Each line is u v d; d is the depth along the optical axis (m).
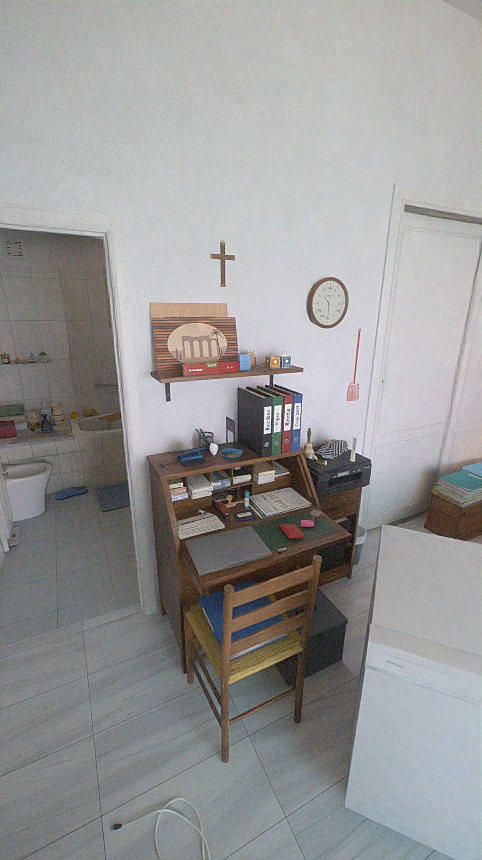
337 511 2.271
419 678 1.017
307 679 1.846
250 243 1.856
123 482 3.868
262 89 1.675
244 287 1.909
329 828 1.320
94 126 1.446
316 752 1.544
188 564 1.552
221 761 1.510
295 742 1.579
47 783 1.435
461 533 2.899
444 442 3.152
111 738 1.586
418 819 1.210
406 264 2.429
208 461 1.857
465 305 2.798
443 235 2.498
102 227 1.544
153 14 1.427
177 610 1.782
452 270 2.631
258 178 1.782
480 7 1.952
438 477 3.251
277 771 1.480
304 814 1.355
